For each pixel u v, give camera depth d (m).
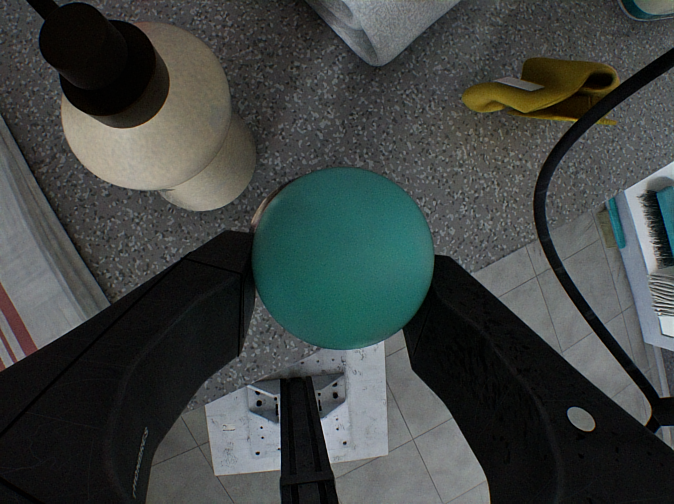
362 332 0.075
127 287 0.249
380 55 0.244
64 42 0.081
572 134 0.150
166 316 0.067
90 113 0.101
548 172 0.167
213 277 0.080
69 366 0.053
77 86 0.092
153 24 0.131
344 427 0.716
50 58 0.080
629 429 0.056
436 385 0.090
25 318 0.232
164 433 0.071
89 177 0.243
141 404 0.060
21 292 0.231
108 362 0.056
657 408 0.154
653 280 1.162
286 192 0.081
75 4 0.080
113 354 0.057
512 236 0.289
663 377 1.418
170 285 0.075
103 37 0.082
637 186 1.178
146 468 0.062
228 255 0.088
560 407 0.059
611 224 1.289
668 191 1.010
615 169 0.303
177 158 0.132
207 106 0.132
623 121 0.303
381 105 0.270
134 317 0.065
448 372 0.086
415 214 0.079
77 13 0.081
